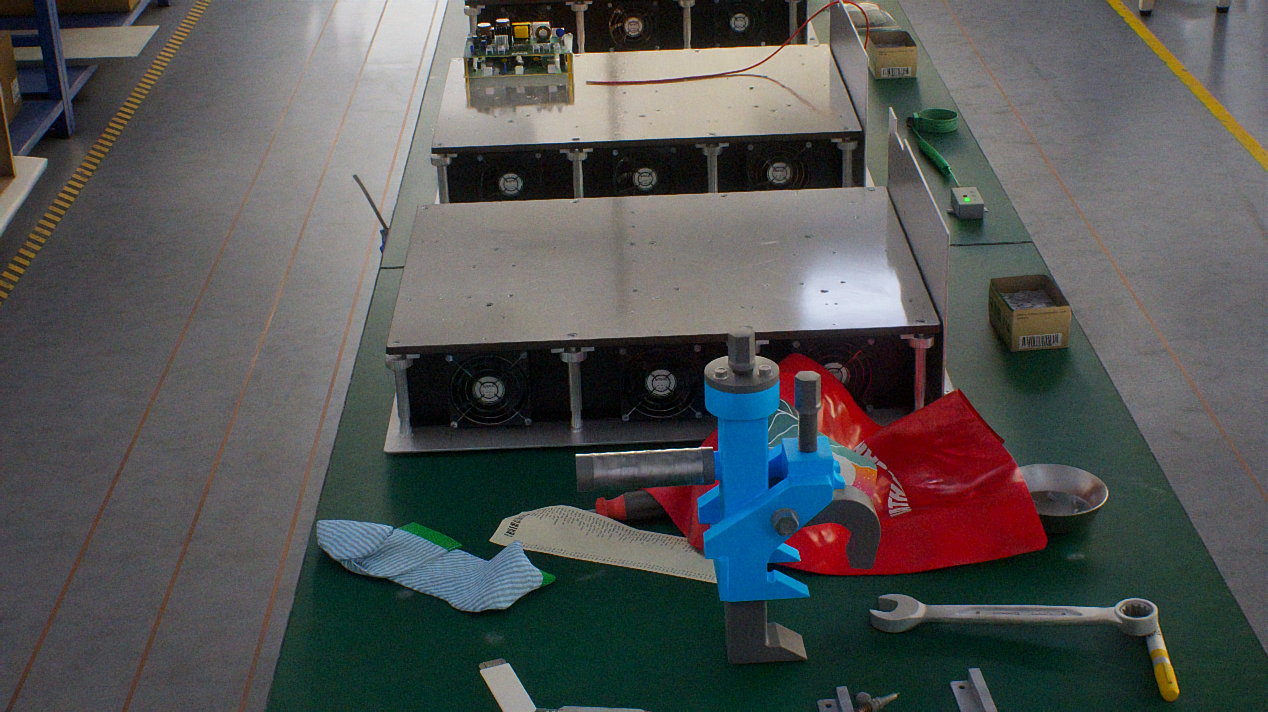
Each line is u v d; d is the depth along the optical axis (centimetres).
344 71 644.0
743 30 357.9
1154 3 685.4
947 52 640.1
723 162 285.7
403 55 658.9
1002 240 272.4
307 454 396.1
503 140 280.0
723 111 288.8
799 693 175.2
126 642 335.1
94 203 536.0
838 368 220.2
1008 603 187.6
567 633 185.4
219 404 418.6
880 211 249.0
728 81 302.3
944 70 622.0
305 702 176.6
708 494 178.6
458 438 220.8
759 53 315.7
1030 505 196.4
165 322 459.8
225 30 695.4
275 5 725.2
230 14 715.4
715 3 355.8
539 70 307.8
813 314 220.2
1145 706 171.8
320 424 408.2
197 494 382.3
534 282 231.5
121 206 533.1
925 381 220.3
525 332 218.4
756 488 172.1
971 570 193.3
